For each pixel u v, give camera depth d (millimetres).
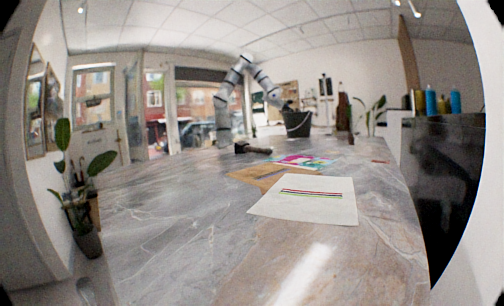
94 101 1919
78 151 1832
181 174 611
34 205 471
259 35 2792
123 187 483
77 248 975
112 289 695
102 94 2143
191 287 142
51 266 480
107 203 349
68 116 1613
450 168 248
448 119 253
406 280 98
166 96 3079
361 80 2835
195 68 3482
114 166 2381
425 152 496
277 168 579
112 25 1321
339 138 1333
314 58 3372
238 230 254
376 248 162
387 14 1409
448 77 1482
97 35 1342
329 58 3147
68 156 1679
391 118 1914
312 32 2533
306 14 1943
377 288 107
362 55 2650
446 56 1355
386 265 130
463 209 154
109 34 1479
